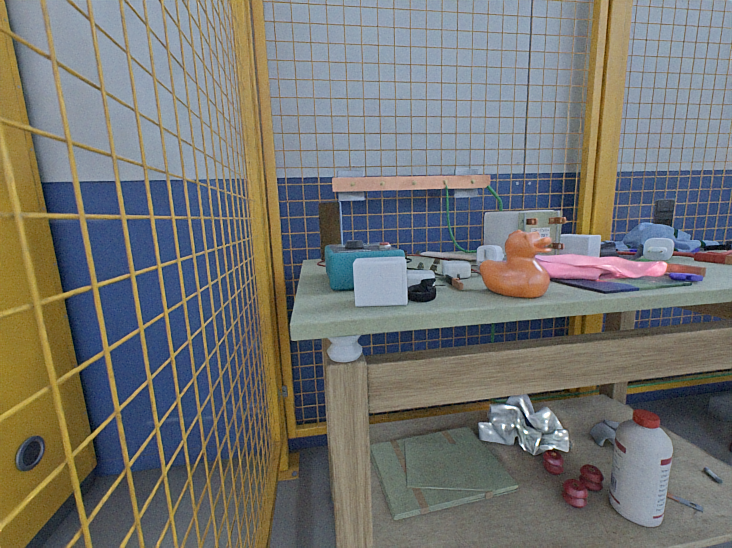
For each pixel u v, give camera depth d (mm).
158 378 1116
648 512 646
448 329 1253
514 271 445
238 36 824
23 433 849
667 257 703
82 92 947
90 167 982
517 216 717
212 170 1034
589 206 1147
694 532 641
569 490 702
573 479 723
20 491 831
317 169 1082
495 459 829
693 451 851
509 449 883
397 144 1108
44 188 973
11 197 170
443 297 463
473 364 473
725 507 691
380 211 1137
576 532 649
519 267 441
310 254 1125
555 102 1078
